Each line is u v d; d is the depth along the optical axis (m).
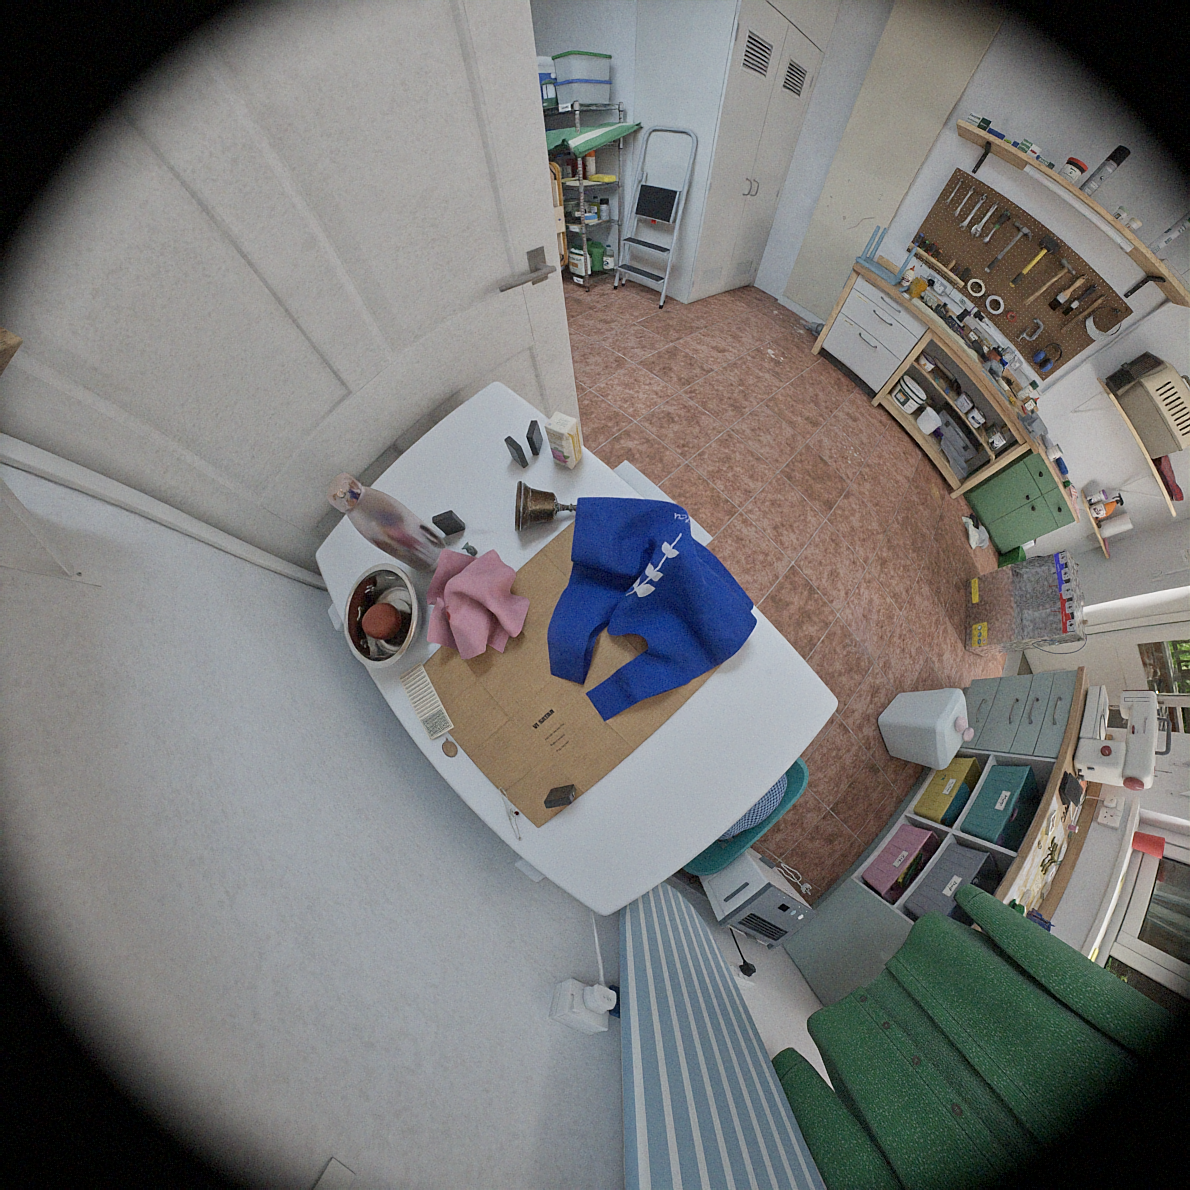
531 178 0.257
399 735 0.618
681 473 1.501
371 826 0.342
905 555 1.441
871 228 0.775
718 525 1.450
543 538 0.538
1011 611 0.963
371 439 0.578
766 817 0.974
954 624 1.359
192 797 0.097
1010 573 0.995
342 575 0.525
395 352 0.459
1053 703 0.517
